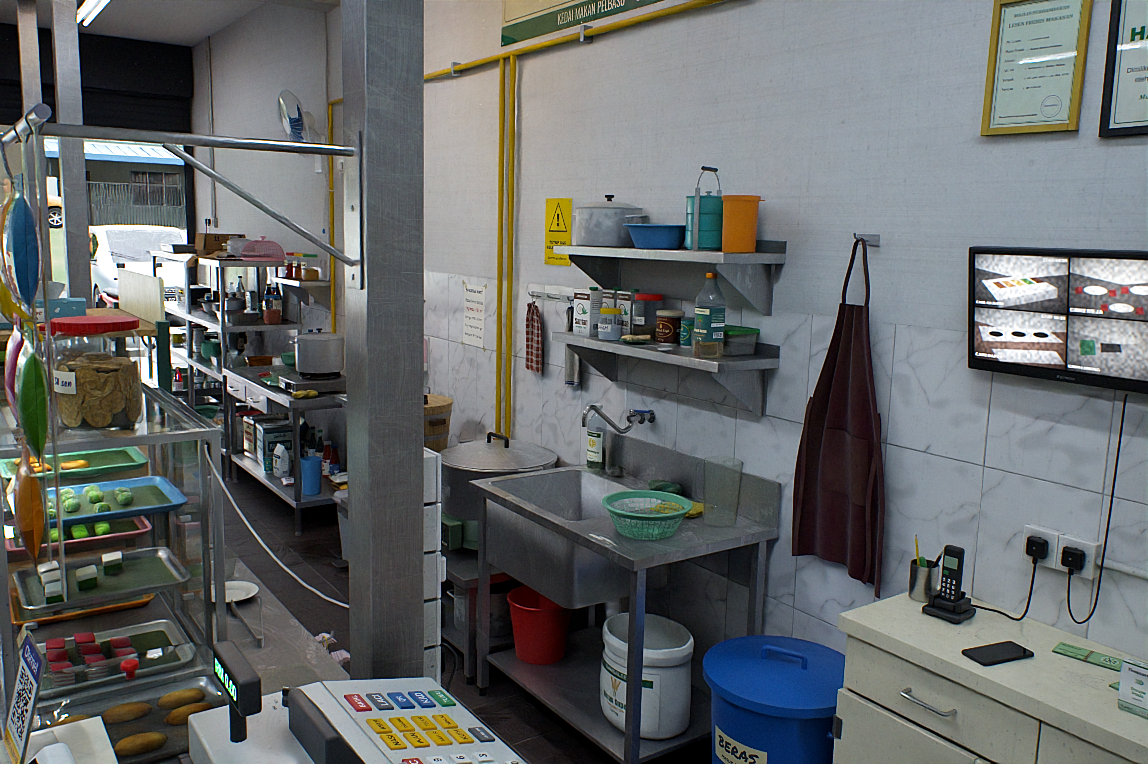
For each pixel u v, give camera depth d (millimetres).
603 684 3122
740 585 3220
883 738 2291
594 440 3707
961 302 2463
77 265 4537
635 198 3546
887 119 2611
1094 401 2199
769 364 2975
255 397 5837
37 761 1093
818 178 2824
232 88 7806
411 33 1483
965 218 2437
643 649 2979
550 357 4104
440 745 1295
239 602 2337
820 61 2788
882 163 2634
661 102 3387
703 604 3384
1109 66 2104
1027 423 2337
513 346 4355
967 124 2415
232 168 7966
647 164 3475
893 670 2253
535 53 4039
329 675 1970
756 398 3046
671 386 3448
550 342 4095
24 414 1118
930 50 2487
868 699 2454
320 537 5428
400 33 1473
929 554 2594
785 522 3028
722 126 3141
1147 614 2134
